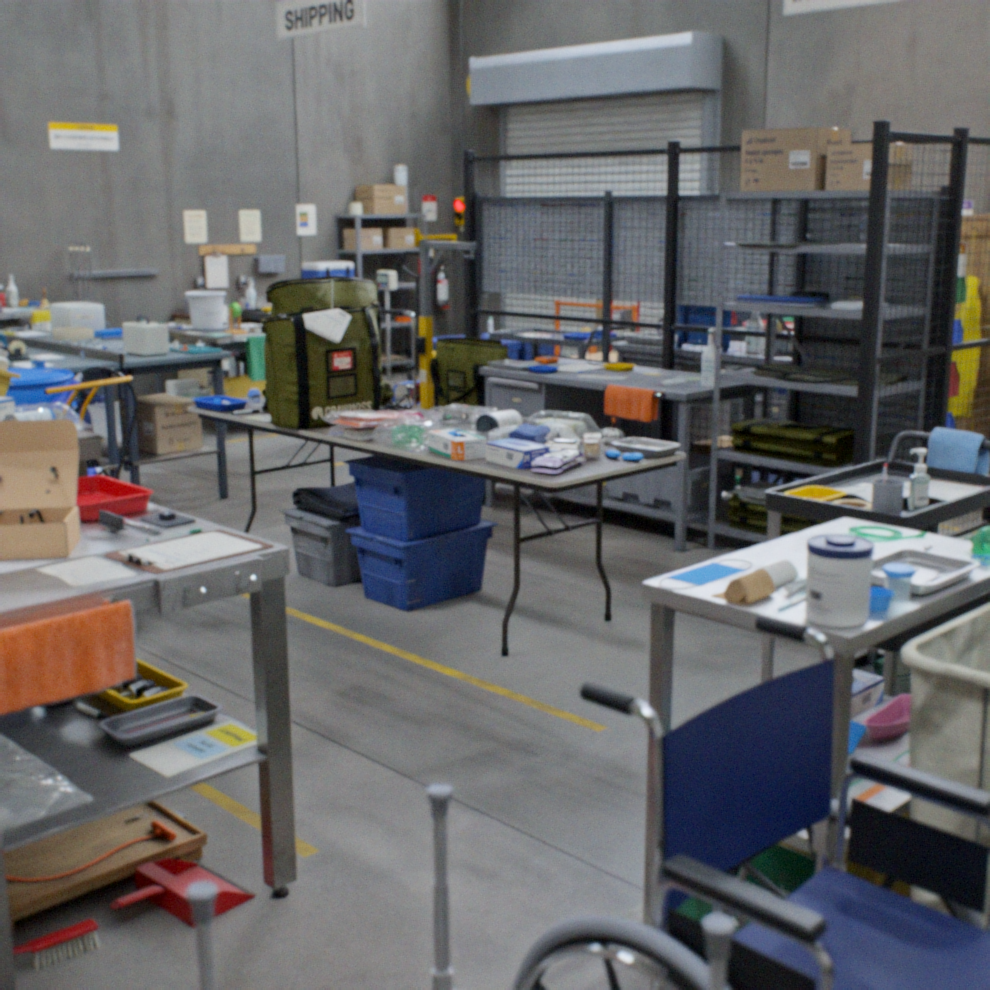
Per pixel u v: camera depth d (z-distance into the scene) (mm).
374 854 3375
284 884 3151
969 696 2371
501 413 5253
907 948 2080
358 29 12358
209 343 9236
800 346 6332
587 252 7395
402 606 5397
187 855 3327
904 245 5434
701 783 2023
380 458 5501
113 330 8019
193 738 3139
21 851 3286
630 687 4539
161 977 2839
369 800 3682
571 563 6113
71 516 2940
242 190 11741
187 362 7169
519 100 12044
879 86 9904
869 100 9981
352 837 3466
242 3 11439
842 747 2552
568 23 12035
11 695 2472
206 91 11327
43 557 2877
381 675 4661
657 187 11513
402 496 5254
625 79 11109
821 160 5724
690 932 1903
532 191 12627
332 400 5524
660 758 1919
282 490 7699
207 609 5430
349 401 5590
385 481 5273
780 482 7033
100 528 3158
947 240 5723
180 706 3323
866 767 2229
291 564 6108
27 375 5927
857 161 5564
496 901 3145
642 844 3424
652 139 11480
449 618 5303
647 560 6161
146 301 11241
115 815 3479
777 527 3722
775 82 10552
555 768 3887
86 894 3182
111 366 6817
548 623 5236
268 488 7755
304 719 4264
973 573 2894
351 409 5608
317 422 5496
